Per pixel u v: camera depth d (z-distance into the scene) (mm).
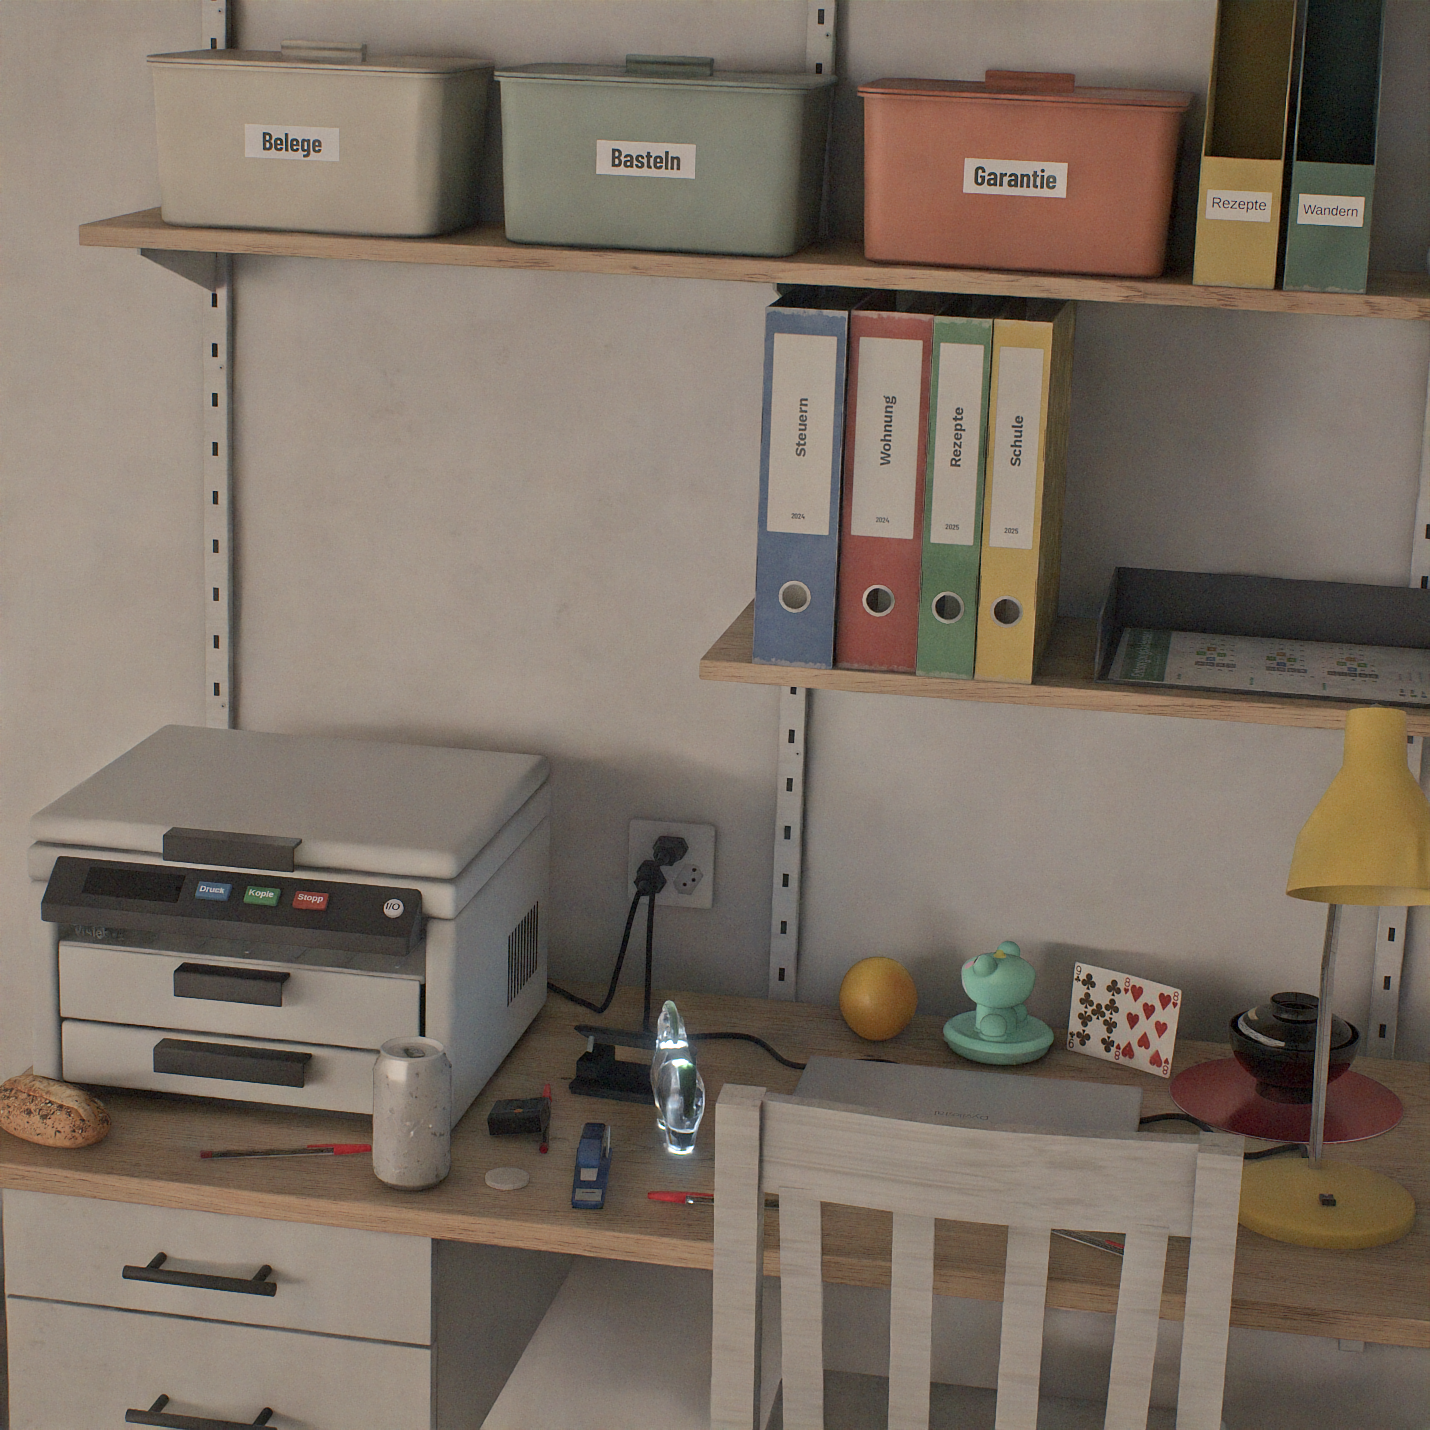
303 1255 2655
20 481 3174
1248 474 2936
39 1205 2693
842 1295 3221
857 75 2914
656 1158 2723
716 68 2938
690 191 2746
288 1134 2746
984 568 2692
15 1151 2686
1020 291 2690
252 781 2882
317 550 3131
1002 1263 2533
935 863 3088
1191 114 2865
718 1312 2447
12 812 3267
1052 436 2729
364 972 2728
